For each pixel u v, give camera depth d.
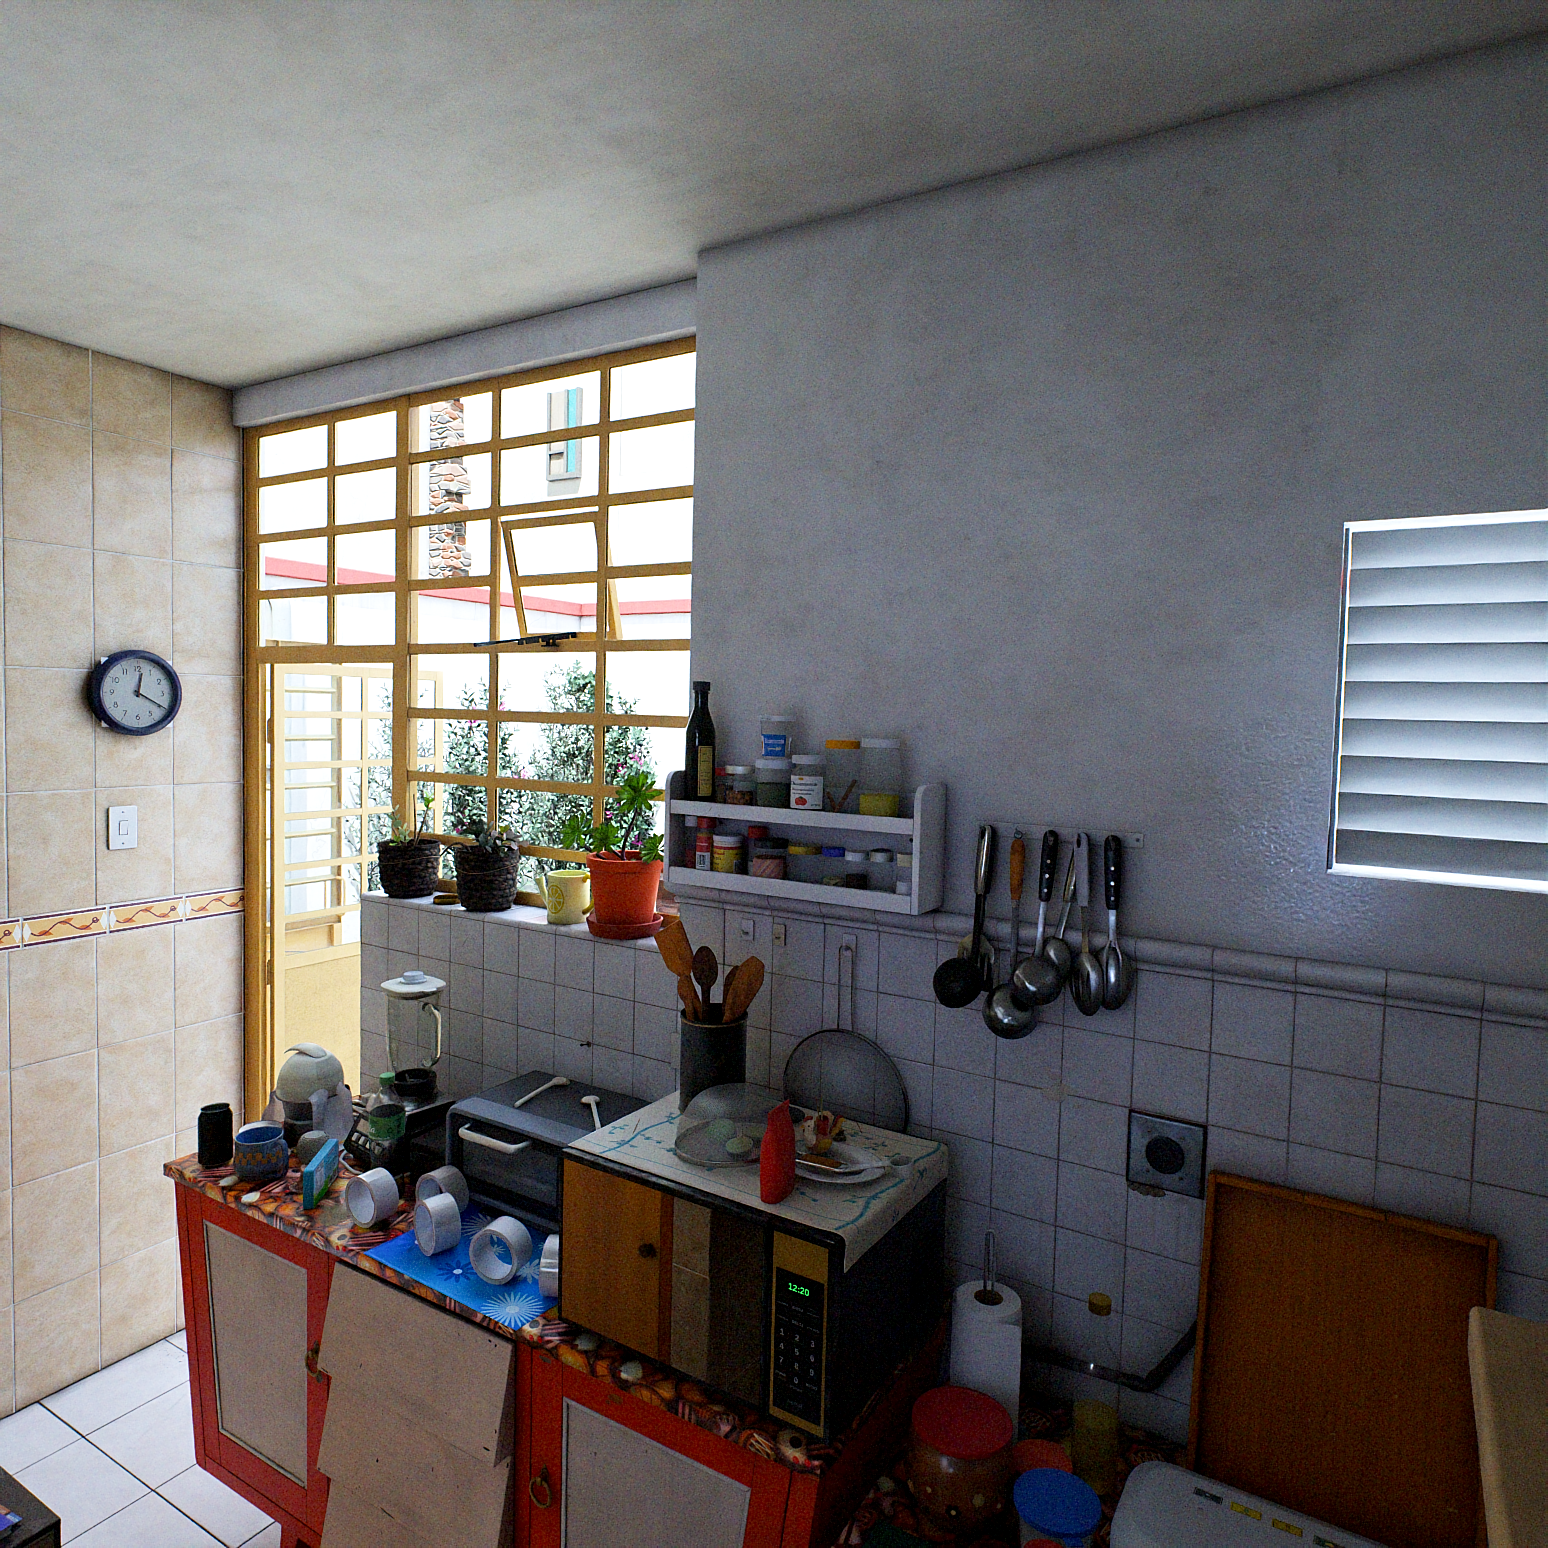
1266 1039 1.494
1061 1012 1.649
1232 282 1.493
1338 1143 1.450
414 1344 1.737
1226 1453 1.451
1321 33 1.310
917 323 1.749
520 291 2.191
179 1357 2.825
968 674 1.721
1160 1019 1.570
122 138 1.626
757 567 1.931
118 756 2.729
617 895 2.111
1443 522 1.412
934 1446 1.368
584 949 2.176
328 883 5.001
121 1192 2.788
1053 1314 1.671
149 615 2.779
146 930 2.812
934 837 1.711
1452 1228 1.362
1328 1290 1.429
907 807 1.779
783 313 1.885
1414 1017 1.397
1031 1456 1.444
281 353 2.621
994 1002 1.617
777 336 1.893
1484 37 1.310
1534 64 1.304
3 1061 2.534
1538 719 1.353
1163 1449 1.547
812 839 1.880
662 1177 1.509
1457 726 1.380
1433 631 1.404
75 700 2.634
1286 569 1.468
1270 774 1.487
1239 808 1.510
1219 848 1.526
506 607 5.906
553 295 2.208
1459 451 1.358
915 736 1.775
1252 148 1.475
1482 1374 0.317
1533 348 1.314
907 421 1.764
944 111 1.500
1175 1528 1.269
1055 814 1.652
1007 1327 1.499
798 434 1.877
